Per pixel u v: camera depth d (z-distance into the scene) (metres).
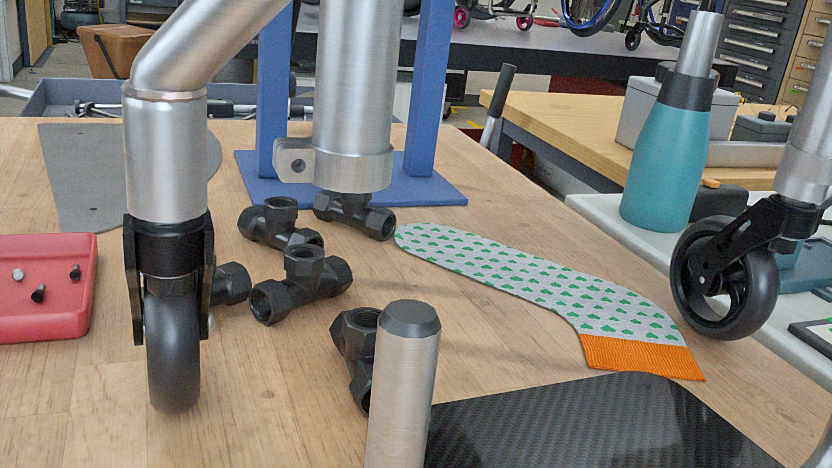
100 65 4.215
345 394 0.422
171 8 6.837
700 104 0.705
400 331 0.206
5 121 0.845
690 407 0.414
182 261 0.308
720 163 1.211
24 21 4.832
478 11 3.520
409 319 0.208
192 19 0.258
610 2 7.834
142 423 0.375
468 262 0.617
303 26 2.457
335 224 0.667
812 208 0.458
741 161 1.228
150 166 0.285
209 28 0.257
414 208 0.733
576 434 0.378
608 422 0.392
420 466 0.231
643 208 0.751
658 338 0.529
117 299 0.491
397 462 0.223
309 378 0.433
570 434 0.377
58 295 0.481
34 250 0.527
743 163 1.232
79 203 0.632
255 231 0.596
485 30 3.073
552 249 0.674
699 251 0.561
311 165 0.261
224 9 0.252
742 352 0.529
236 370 0.431
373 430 0.224
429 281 0.578
